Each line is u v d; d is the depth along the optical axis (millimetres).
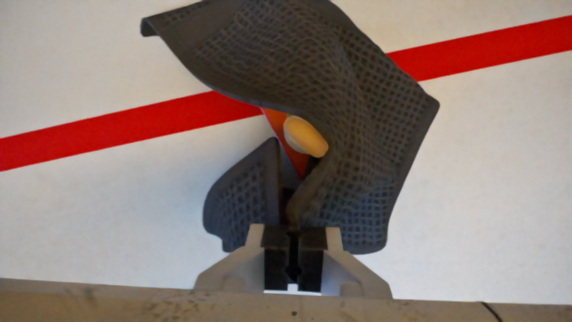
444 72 299
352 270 108
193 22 269
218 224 211
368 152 244
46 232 321
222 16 268
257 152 183
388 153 305
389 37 297
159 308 81
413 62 299
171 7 297
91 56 303
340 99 191
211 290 89
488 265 318
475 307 84
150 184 315
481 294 321
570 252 315
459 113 303
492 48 296
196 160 311
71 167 314
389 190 292
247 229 168
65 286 87
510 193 310
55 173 315
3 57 304
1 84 307
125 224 319
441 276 320
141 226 319
